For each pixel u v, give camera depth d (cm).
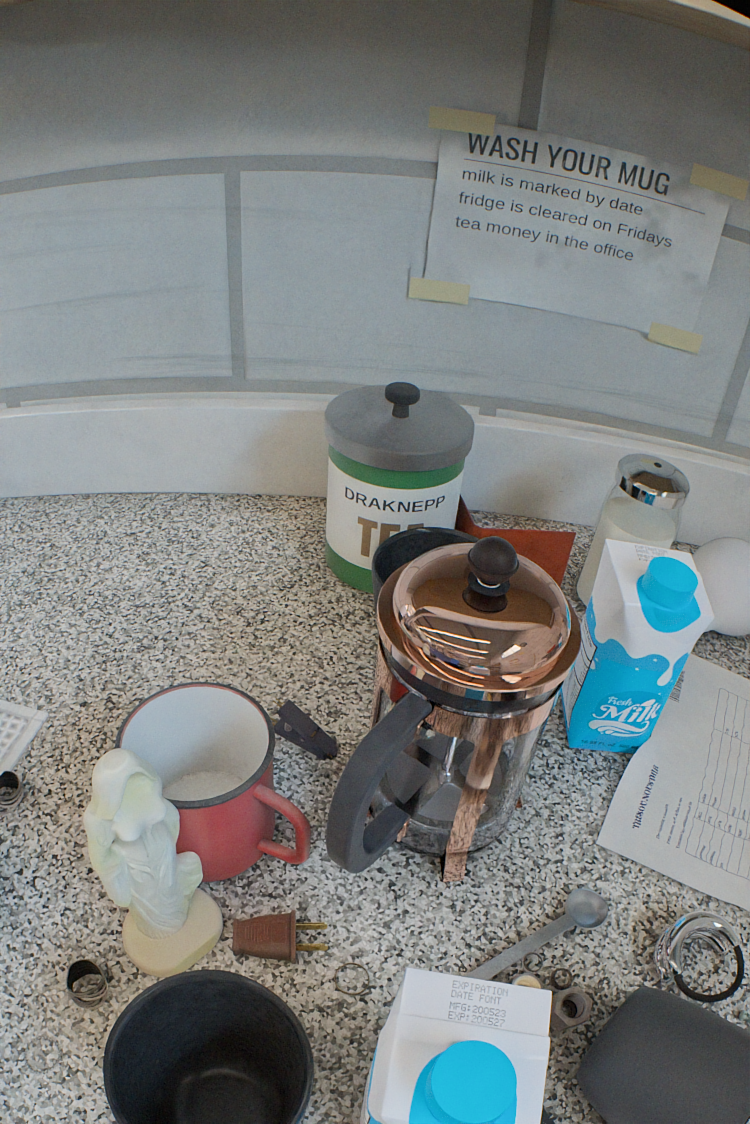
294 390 60.0
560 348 53.7
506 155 39.9
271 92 37.2
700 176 37.9
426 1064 29.1
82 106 37.6
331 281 50.9
